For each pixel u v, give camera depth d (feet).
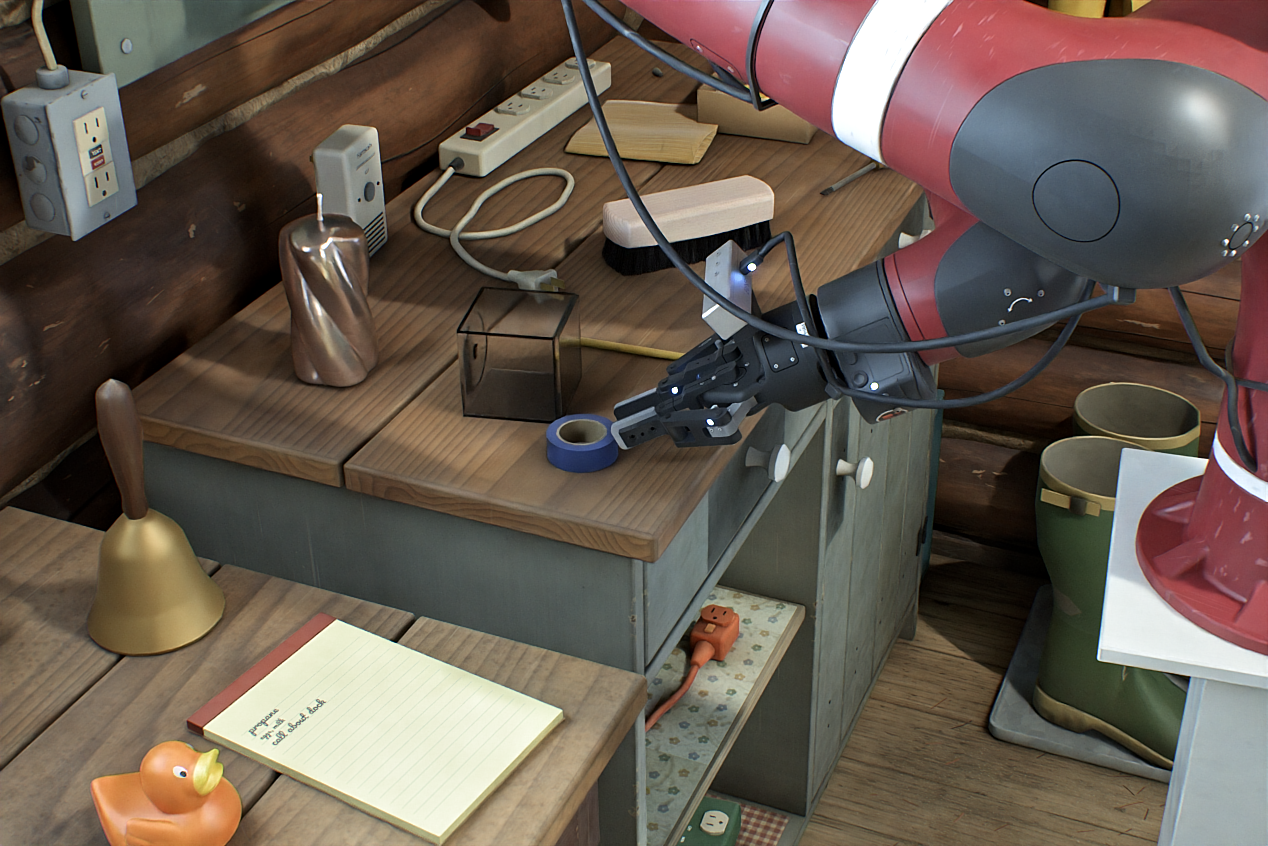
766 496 4.998
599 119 3.363
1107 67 2.688
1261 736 3.661
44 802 3.352
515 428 4.309
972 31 2.771
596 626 4.180
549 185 5.650
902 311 3.797
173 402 4.440
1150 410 7.300
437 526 4.233
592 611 4.161
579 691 3.624
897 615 7.293
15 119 3.999
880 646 7.076
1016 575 8.162
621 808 4.460
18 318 4.307
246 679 3.627
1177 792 3.922
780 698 6.135
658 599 4.259
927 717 7.288
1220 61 2.715
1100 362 7.524
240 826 3.290
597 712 3.565
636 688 3.639
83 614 3.878
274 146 5.262
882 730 7.220
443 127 6.073
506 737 3.462
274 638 3.792
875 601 6.793
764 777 6.356
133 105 4.511
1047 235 2.775
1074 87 2.686
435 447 4.235
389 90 5.784
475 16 6.308
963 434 7.994
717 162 5.808
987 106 2.736
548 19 6.726
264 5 4.786
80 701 3.614
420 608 4.400
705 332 4.743
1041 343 7.634
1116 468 6.925
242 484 4.445
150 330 4.740
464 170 5.697
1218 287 7.082
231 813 3.209
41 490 4.668
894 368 3.815
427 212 5.472
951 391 7.788
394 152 5.804
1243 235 2.719
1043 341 7.636
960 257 3.750
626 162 5.814
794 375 3.900
